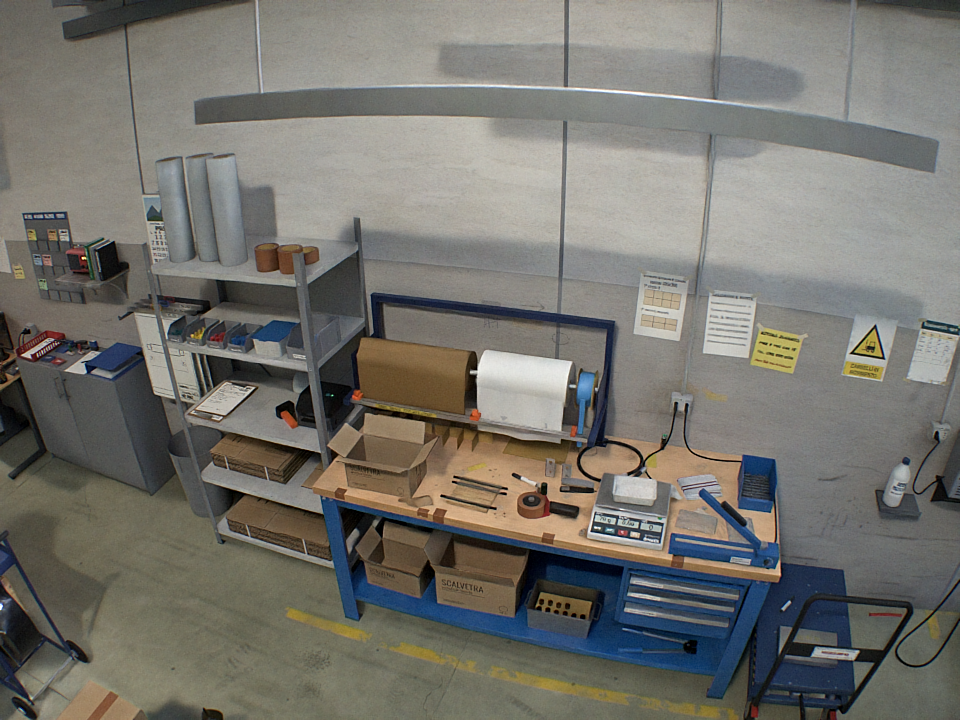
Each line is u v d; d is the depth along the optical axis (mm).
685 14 2211
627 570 2586
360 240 3108
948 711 2479
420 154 2831
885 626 3017
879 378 2614
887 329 2505
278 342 2909
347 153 2932
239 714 2720
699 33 2231
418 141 2805
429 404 2995
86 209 3618
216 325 3099
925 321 2422
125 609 3237
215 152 3142
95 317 4035
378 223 3055
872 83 2079
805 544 3133
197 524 3921
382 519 3862
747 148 2385
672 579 2510
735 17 2152
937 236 2248
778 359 2744
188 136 3145
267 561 3665
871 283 2447
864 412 2711
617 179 2620
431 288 3131
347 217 3090
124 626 3126
